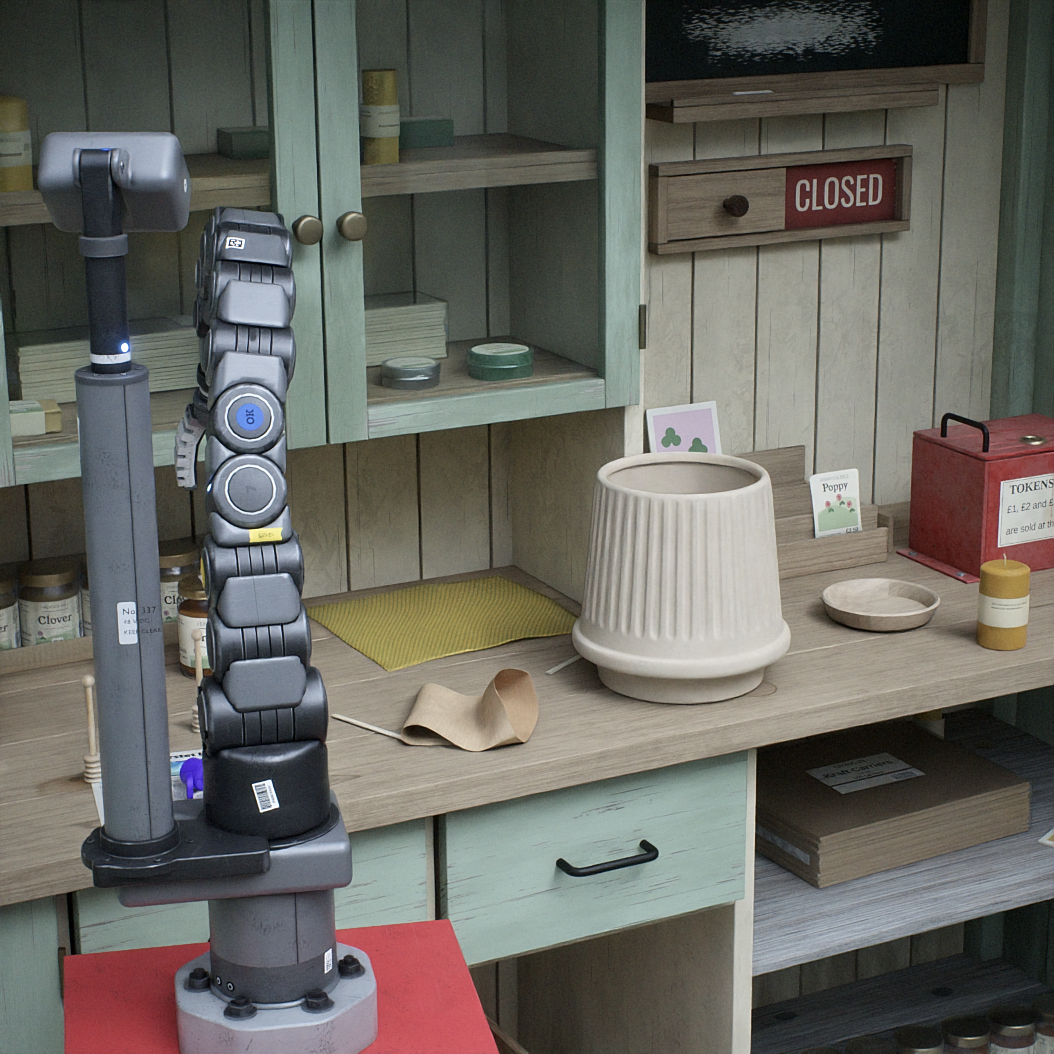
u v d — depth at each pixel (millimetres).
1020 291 3159
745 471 2521
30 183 2326
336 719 2423
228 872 1729
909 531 2973
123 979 1943
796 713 2441
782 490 3035
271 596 1744
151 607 1679
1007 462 2827
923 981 3386
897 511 3160
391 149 2507
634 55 2484
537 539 2865
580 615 2744
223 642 1736
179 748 2348
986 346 3207
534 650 2626
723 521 2394
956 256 3145
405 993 1915
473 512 2897
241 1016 1782
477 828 2333
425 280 2786
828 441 3123
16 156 2303
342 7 2318
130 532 1654
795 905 2738
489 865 2351
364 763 2305
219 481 1742
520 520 2901
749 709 2440
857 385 3122
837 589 2760
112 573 1661
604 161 2503
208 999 1813
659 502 2390
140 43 2554
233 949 1791
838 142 3009
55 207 1643
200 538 2735
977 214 3143
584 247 2649
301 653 1752
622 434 2629
